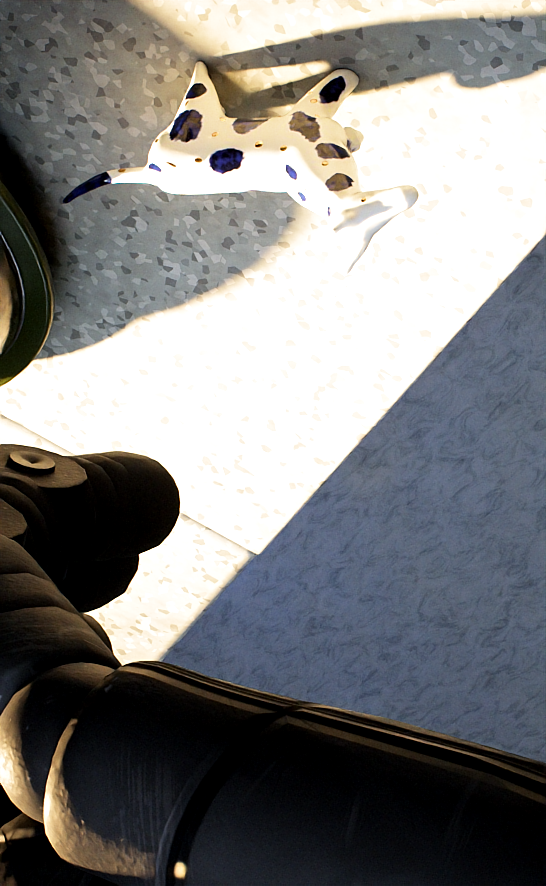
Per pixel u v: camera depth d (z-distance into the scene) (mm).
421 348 513
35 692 173
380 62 454
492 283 492
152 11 461
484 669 2148
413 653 2160
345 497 2013
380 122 466
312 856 161
